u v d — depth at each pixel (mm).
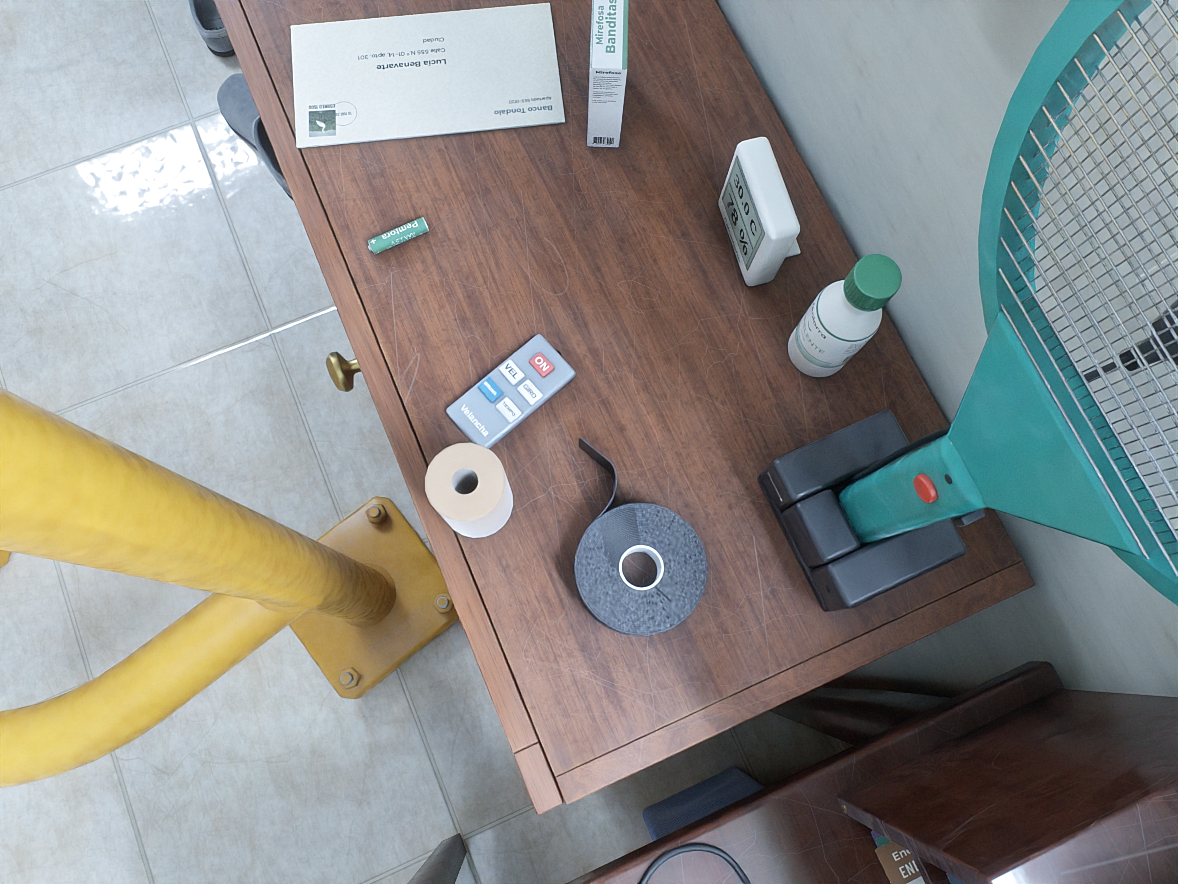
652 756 548
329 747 1283
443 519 583
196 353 1422
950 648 783
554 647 563
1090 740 461
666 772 1283
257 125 1436
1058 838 351
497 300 618
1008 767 475
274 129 649
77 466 469
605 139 638
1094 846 349
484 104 652
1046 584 594
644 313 618
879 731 802
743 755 1290
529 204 636
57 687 1296
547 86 657
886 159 573
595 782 544
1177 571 288
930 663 840
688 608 545
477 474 512
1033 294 297
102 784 1266
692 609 545
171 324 1433
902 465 435
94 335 1426
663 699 556
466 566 576
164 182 1492
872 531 505
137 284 1448
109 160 1500
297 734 1286
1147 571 300
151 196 1486
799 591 574
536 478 589
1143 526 301
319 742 1284
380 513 1315
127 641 1313
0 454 405
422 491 587
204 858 1245
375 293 618
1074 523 325
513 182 640
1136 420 453
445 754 1283
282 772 1274
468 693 1304
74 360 1415
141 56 1549
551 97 655
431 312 615
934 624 570
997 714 577
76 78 1537
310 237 629
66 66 1542
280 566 807
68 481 461
